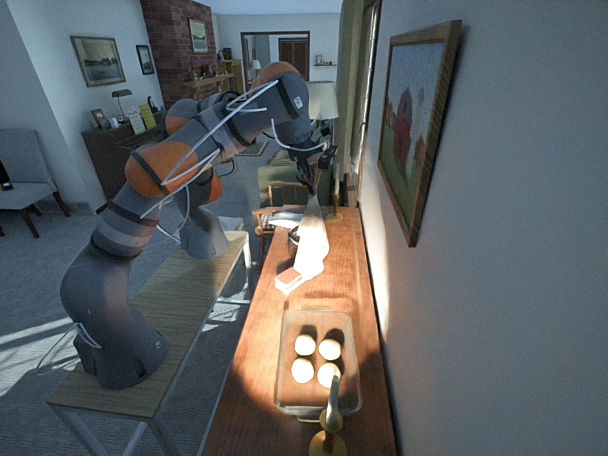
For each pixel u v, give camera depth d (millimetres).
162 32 4365
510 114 364
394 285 908
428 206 641
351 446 729
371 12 2181
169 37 4382
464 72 498
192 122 733
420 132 665
